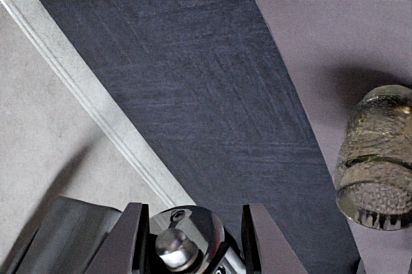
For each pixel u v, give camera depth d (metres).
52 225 1.742
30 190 1.875
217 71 1.786
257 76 1.717
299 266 0.109
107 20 1.797
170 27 1.692
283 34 0.333
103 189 2.230
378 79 0.327
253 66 1.683
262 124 1.935
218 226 0.133
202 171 2.461
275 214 2.519
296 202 2.327
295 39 0.332
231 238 0.135
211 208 2.780
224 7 1.511
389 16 0.279
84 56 2.059
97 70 2.107
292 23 0.321
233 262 0.128
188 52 1.765
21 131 1.837
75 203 1.774
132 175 2.398
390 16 0.278
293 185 2.211
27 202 1.861
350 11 0.291
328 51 0.327
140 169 2.432
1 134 1.753
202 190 2.638
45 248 1.667
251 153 2.140
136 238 0.125
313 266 2.889
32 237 1.761
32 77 1.875
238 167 2.283
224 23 1.570
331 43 0.320
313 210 2.323
